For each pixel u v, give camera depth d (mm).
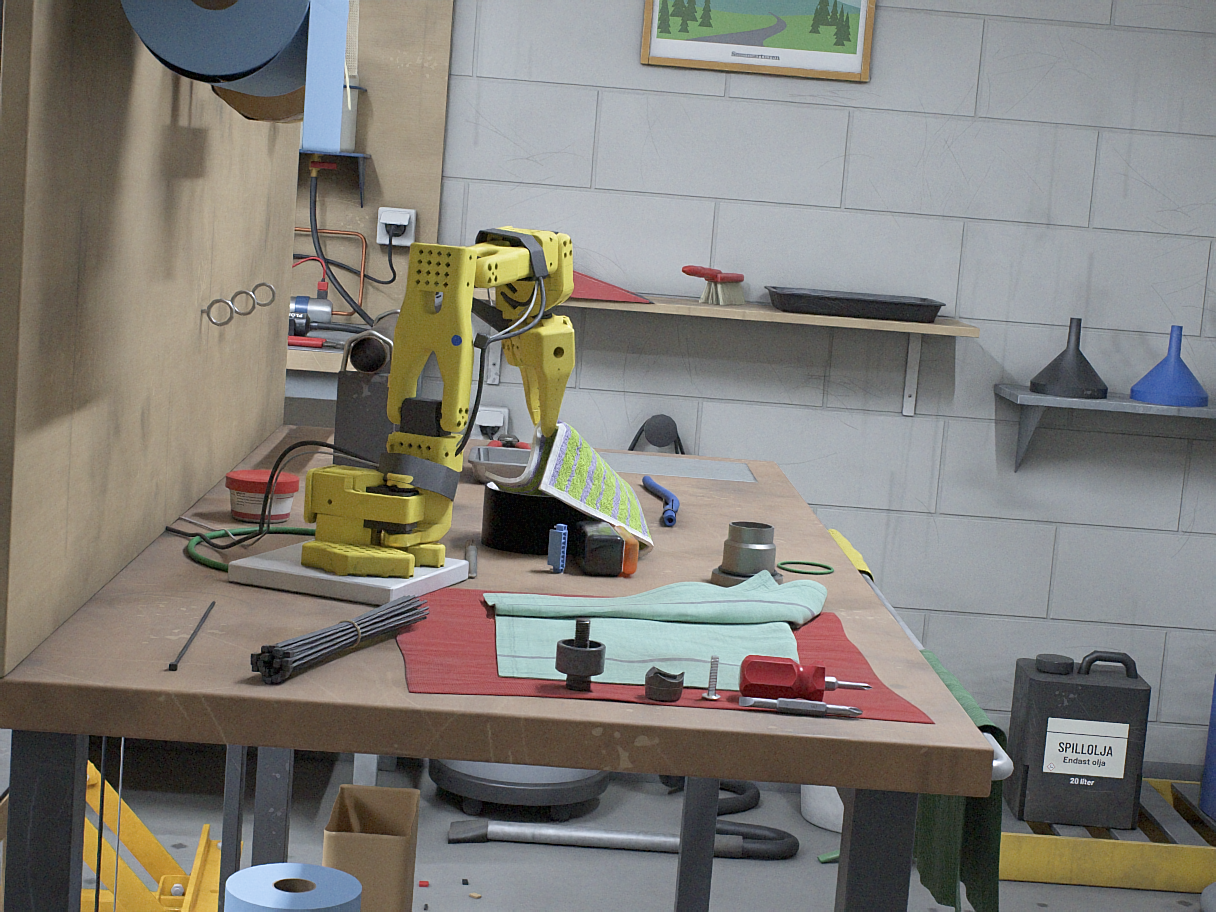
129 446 1601
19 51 1220
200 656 1360
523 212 4188
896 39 4161
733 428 4253
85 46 1355
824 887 3773
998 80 4176
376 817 2540
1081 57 4174
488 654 1427
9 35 1218
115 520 1568
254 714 1273
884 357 4241
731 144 4180
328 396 3600
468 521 1960
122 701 1270
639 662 1426
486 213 4186
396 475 1604
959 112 4182
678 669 1412
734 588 1714
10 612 1269
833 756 1285
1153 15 4166
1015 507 4287
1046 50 4170
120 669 1310
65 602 1418
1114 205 4213
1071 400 4038
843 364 4241
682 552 1885
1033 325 4240
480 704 1294
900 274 4221
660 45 4144
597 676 1382
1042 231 4216
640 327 4222
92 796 3279
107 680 1281
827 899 3710
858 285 4222
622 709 1309
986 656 4326
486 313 1780
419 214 4163
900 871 1316
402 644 1434
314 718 1274
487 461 2190
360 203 4157
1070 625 4321
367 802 2538
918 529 4288
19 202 1231
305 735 1276
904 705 1374
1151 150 4201
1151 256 4228
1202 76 4184
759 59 4152
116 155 1475
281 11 1294
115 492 1560
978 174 4199
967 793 1290
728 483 2349
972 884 1593
